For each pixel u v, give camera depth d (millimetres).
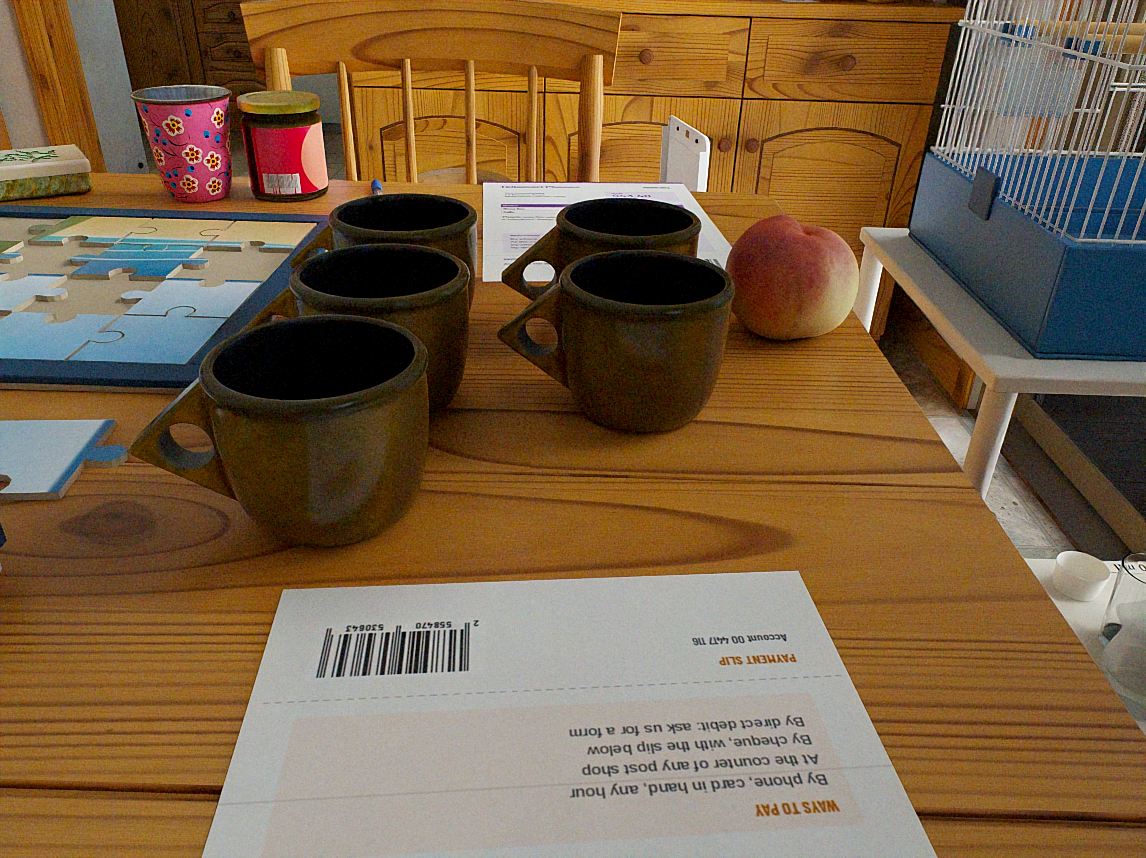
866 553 380
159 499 400
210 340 531
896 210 2134
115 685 303
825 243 535
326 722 291
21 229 722
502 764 278
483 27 1015
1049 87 1764
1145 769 284
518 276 547
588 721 294
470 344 558
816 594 355
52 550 366
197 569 358
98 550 367
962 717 301
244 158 4156
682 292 484
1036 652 329
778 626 337
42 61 2408
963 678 317
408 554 370
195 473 368
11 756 276
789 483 427
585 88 1028
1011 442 1985
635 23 1937
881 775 278
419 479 377
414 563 365
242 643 322
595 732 290
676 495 415
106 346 522
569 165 2092
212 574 356
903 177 2095
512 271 546
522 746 284
